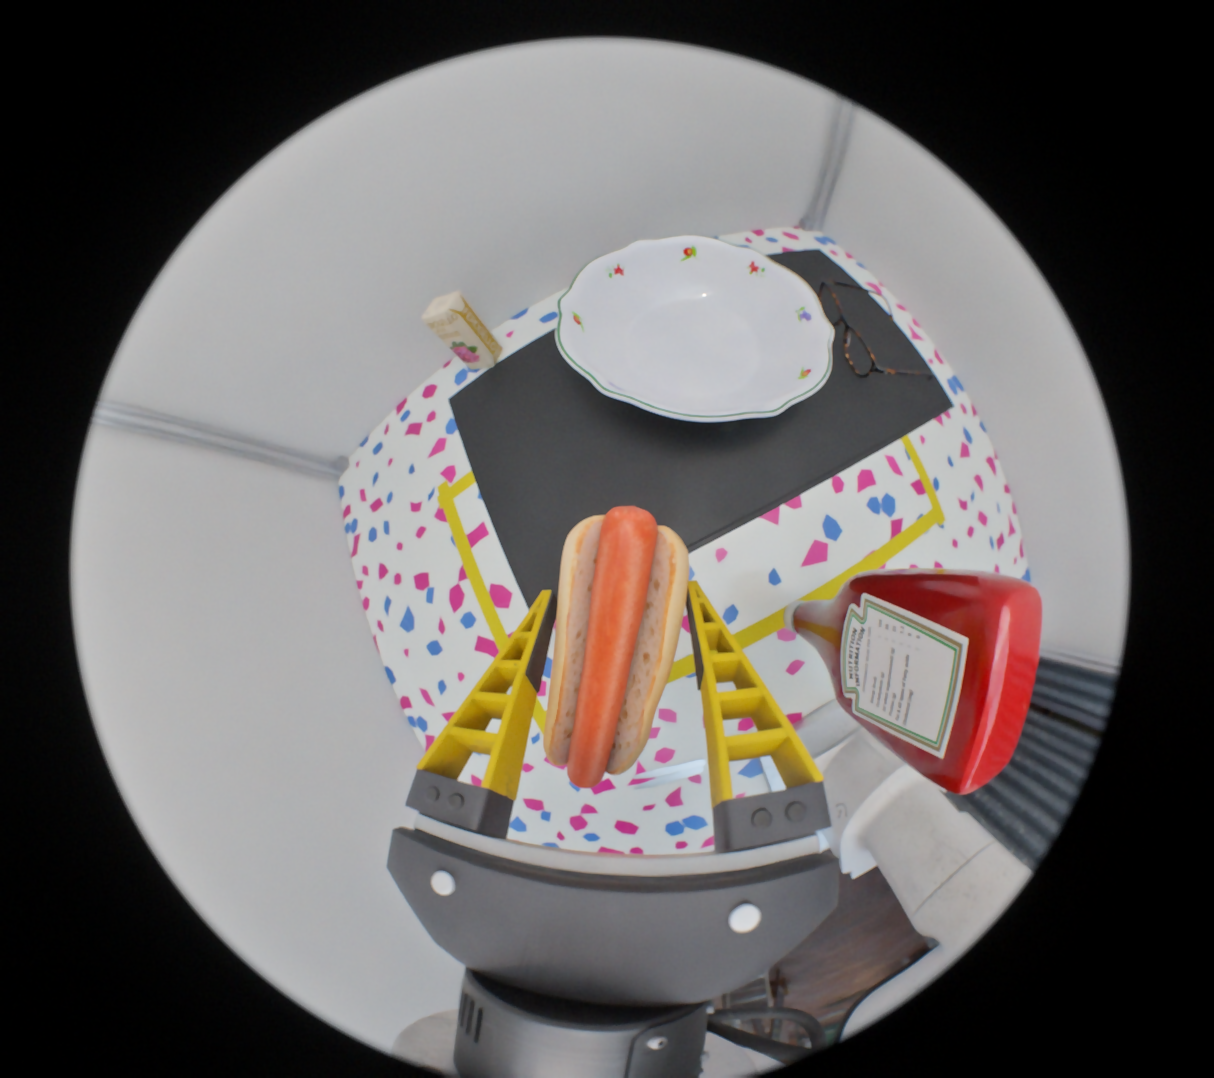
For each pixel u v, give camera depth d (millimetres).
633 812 259
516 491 285
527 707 89
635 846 257
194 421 104
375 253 128
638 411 260
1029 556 130
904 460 200
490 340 266
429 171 75
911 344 181
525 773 285
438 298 203
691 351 239
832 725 204
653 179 144
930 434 188
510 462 287
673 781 251
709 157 109
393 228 114
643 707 112
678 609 100
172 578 88
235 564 170
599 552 97
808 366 176
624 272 216
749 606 241
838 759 187
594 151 102
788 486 231
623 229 212
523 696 88
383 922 110
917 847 66
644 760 258
